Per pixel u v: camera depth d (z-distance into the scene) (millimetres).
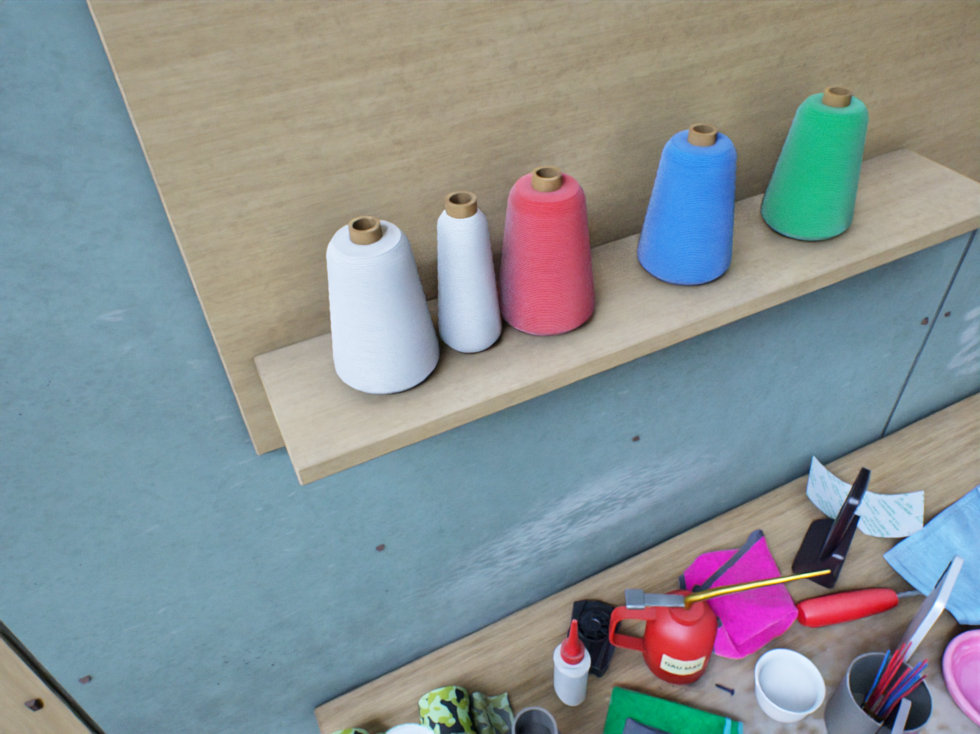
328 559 712
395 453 665
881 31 602
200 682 737
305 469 442
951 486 1040
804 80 597
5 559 545
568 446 777
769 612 882
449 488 730
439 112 472
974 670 838
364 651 837
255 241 469
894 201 633
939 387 1112
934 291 929
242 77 408
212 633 700
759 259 578
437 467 702
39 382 476
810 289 567
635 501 909
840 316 865
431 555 784
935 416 1138
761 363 849
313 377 499
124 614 634
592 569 964
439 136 482
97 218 432
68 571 578
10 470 504
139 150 420
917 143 711
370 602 785
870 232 600
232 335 502
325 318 527
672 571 959
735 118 588
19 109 383
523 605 939
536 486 795
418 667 879
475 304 475
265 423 560
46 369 473
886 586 931
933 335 1000
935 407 1150
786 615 893
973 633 848
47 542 553
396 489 695
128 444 534
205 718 777
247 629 720
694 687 847
